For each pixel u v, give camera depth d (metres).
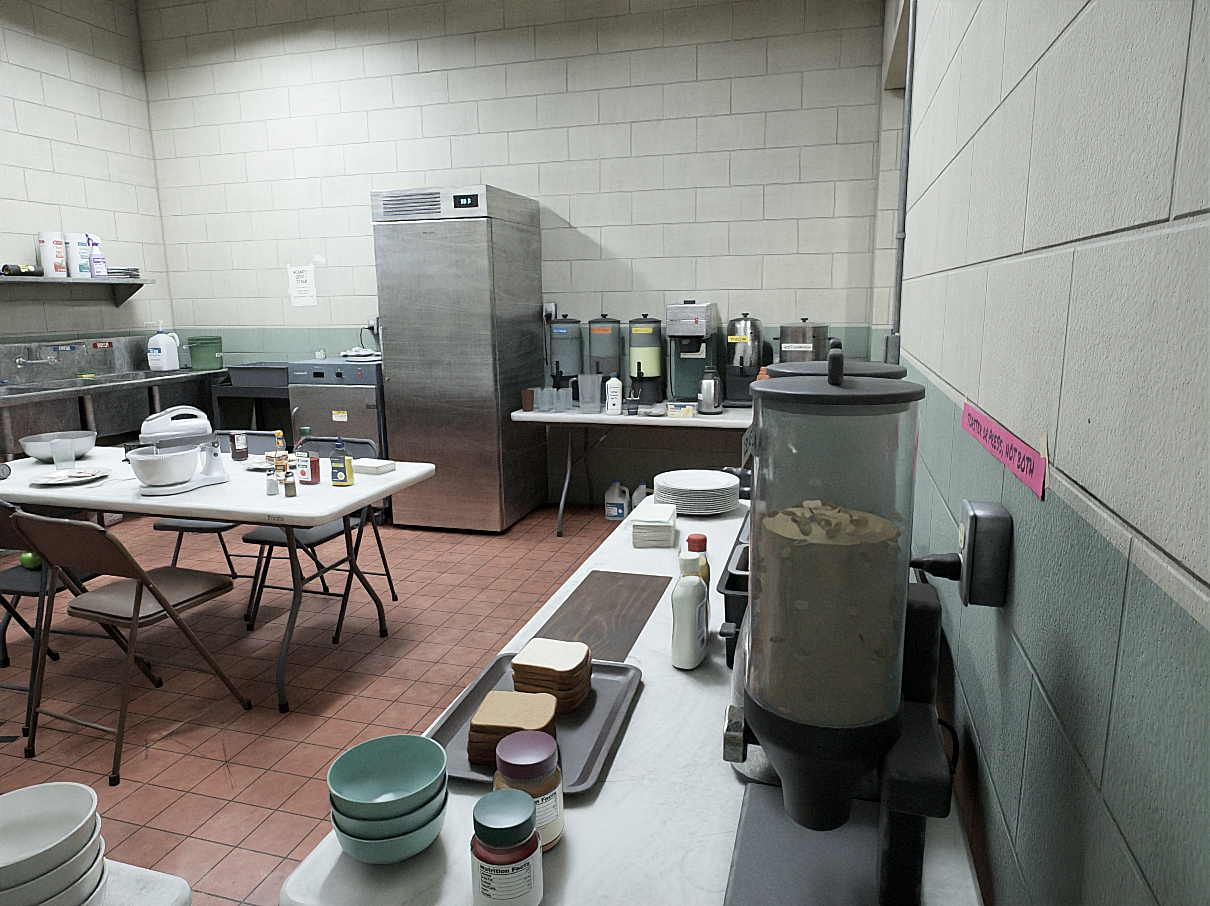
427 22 4.916
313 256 5.459
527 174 4.923
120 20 5.356
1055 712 0.677
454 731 1.151
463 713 1.195
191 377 5.170
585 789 0.989
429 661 2.993
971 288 1.185
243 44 5.300
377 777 0.944
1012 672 0.835
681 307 4.333
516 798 0.818
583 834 0.934
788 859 0.857
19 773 2.300
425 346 4.428
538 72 4.783
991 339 1.020
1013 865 0.794
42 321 4.917
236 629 3.308
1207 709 0.411
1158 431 0.488
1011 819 0.811
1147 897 0.474
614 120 4.711
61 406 4.346
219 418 5.348
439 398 4.466
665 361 4.904
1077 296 0.664
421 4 4.905
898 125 4.024
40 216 4.875
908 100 2.305
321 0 5.085
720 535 2.102
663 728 1.162
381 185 5.214
